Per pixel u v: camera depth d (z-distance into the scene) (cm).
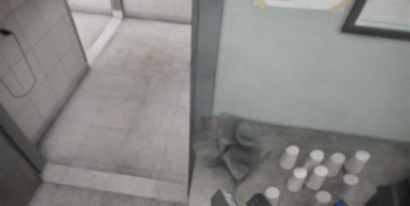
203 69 81.3
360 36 67.7
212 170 83.4
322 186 81.2
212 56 77.2
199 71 82.1
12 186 144.6
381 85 77.9
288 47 73.1
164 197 166.1
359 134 94.9
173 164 181.9
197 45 75.2
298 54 74.3
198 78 84.3
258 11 66.8
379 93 80.2
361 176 84.0
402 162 88.2
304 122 94.5
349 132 94.9
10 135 142.8
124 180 172.7
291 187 78.7
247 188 79.8
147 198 165.1
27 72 168.9
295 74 79.6
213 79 83.7
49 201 161.5
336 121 91.8
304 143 91.8
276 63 77.6
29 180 157.3
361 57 72.1
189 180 139.9
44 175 173.0
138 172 176.9
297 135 94.1
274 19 67.7
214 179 81.3
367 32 65.5
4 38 142.8
